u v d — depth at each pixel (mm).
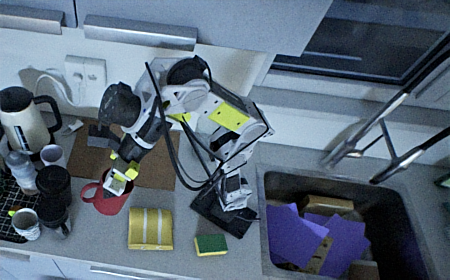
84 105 1104
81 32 851
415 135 986
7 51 948
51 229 803
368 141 1041
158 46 487
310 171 1059
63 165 962
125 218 947
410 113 947
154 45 487
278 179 1096
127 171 528
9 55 960
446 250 926
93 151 1069
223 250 868
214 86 481
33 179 930
